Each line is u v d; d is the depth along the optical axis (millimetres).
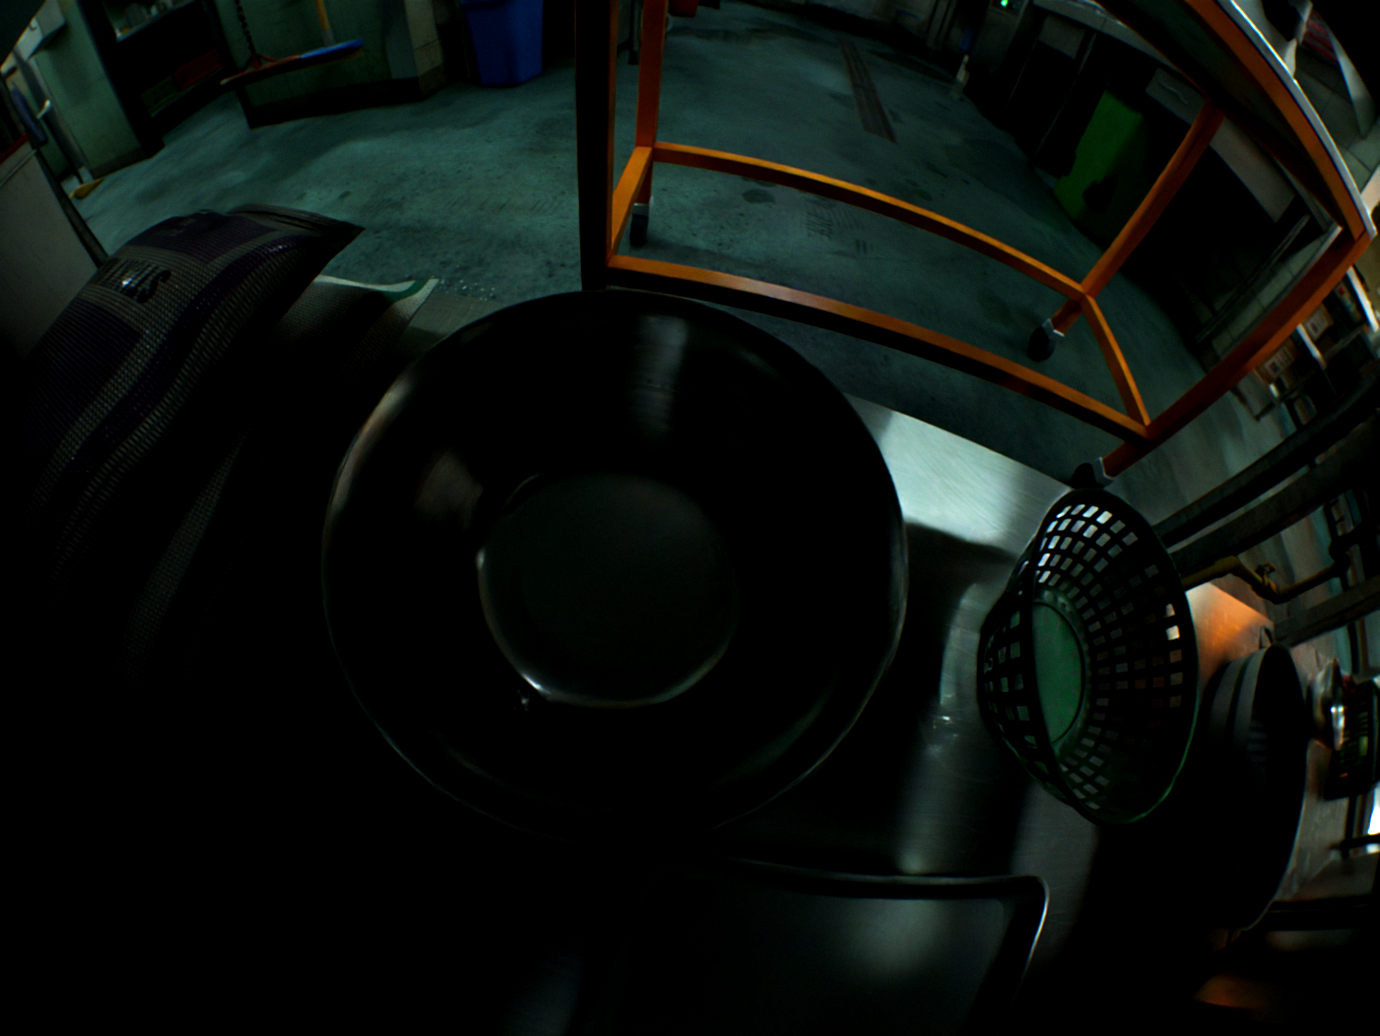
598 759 256
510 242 831
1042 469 669
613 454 385
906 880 240
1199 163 606
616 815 203
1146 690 268
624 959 235
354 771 293
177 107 1809
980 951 223
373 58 1064
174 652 227
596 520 367
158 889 218
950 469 419
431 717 232
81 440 163
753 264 826
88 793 255
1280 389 1163
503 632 328
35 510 140
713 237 857
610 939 253
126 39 919
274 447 299
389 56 1054
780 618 306
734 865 251
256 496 289
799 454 317
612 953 223
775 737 235
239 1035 127
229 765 280
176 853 193
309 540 367
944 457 425
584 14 254
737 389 333
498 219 866
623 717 300
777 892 264
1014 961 200
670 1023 217
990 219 1055
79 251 311
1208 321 839
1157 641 340
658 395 357
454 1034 206
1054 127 1181
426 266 801
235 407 283
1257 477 218
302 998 206
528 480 372
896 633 216
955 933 235
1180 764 187
